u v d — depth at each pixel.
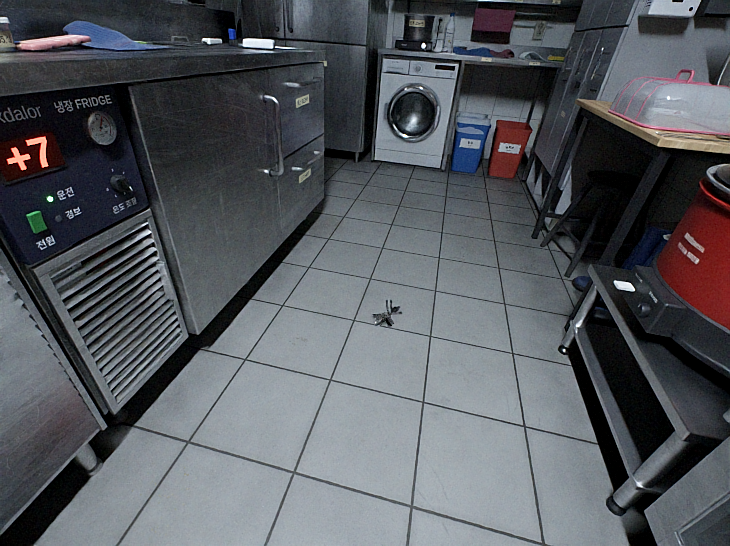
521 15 2.821
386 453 0.938
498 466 0.928
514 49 2.934
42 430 0.674
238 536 0.765
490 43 2.950
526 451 0.967
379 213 2.227
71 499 0.804
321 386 1.104
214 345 1.219
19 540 0.736
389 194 2.511
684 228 0.791
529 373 1.201
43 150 0.589
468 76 3.128
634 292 0.863
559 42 2.856
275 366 1.159
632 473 0.797
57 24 0.942
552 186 1.886
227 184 1.077
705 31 1.493
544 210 1.963
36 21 0.895
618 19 1.622
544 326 1.411
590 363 1.073
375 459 0.923
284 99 1.341
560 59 2.656
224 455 0.908
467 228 2.123
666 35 1.528
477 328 1.376
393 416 1.032
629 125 1.145
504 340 1.329
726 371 0.694
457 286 1.607
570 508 0.853
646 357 0.792
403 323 1.374
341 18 2.456
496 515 0.830
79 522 0.768
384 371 1.170
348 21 2.456
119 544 0.740
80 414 0.752
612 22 1.683
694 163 1.602
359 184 2.644
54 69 0.552
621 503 0.825
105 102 0.681
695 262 0.735
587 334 1.183
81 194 0.669
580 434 1.020
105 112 0.686
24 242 0.588
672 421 0.682
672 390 0.717
